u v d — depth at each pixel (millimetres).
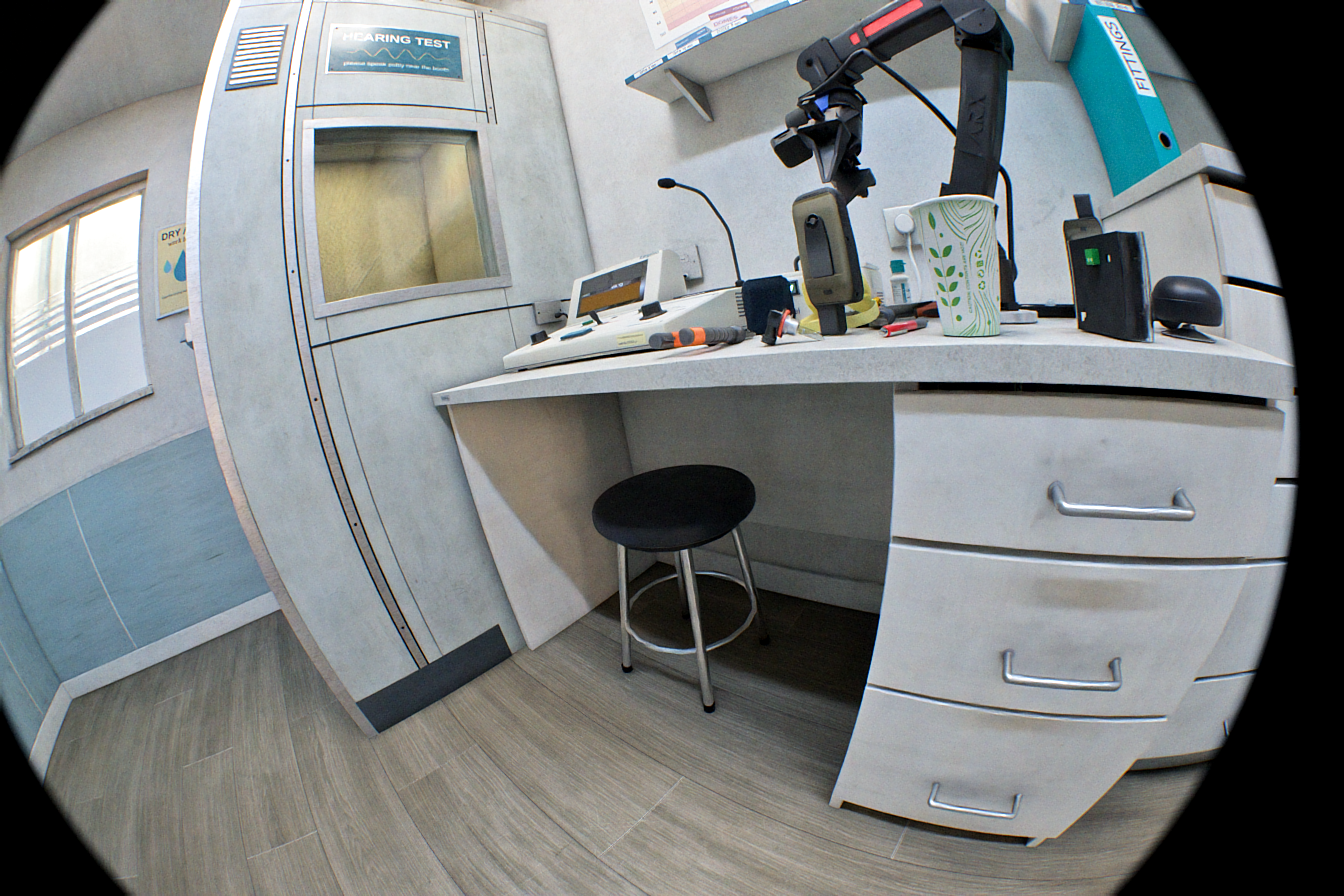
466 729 786
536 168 1044
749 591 883
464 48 806
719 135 815
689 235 978
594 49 919
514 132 976
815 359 305
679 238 1001
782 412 913
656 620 1117
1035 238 442
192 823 275
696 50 614
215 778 453
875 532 823
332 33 526
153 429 964
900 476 289
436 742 741
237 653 1024
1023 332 233
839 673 757
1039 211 414
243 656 1011
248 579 1278
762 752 622
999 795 225
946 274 241
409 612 853
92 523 692
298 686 899
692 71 702
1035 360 182
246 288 569
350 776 605
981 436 233
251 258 565
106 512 760
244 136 476
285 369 652
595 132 1046
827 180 367
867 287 431
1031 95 308
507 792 608
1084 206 218
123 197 672
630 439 1289
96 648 578
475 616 979
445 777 640
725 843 447
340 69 584
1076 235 243
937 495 269
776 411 923
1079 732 158
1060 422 182
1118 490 149
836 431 833
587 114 1038
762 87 691
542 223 1078
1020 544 220
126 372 888
